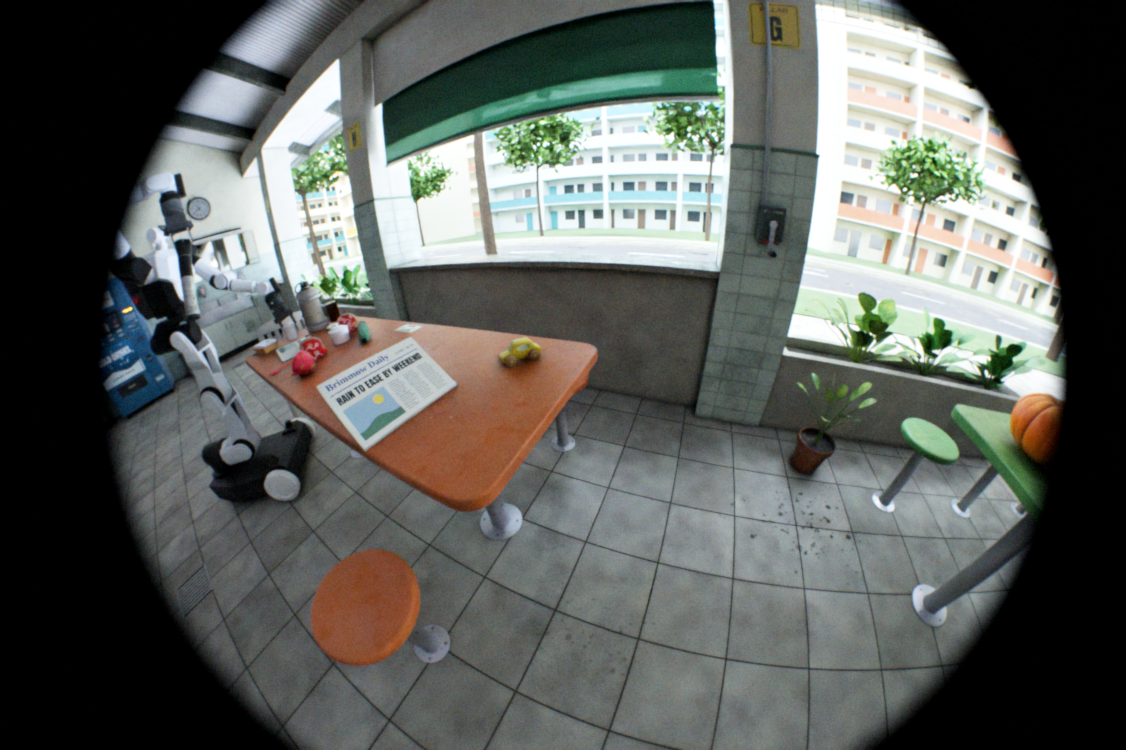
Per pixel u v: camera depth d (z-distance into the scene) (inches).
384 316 97.60
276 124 73.78
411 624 17.58
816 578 30.89
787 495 45.40
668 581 35.12
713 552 38.26
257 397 78.09
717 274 52.47
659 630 29.09
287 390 28.32
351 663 13.30
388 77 54.99
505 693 22.38
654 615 30.97
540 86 48.71
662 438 62.41
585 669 25.30
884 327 41.90
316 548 35.58
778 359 54.38
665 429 64.98
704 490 49.15
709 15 31.03
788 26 24.87
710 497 47.62
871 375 47.27
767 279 48.41
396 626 16.86
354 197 76.46
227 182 97.37
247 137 81.95
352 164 70.18
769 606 29.23
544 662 26.05
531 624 30.41
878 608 23.69
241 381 89.76
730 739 16.02
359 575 20.27
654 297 62.74
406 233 88.74
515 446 21.09
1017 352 28.83
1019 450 12.05
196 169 75.81
